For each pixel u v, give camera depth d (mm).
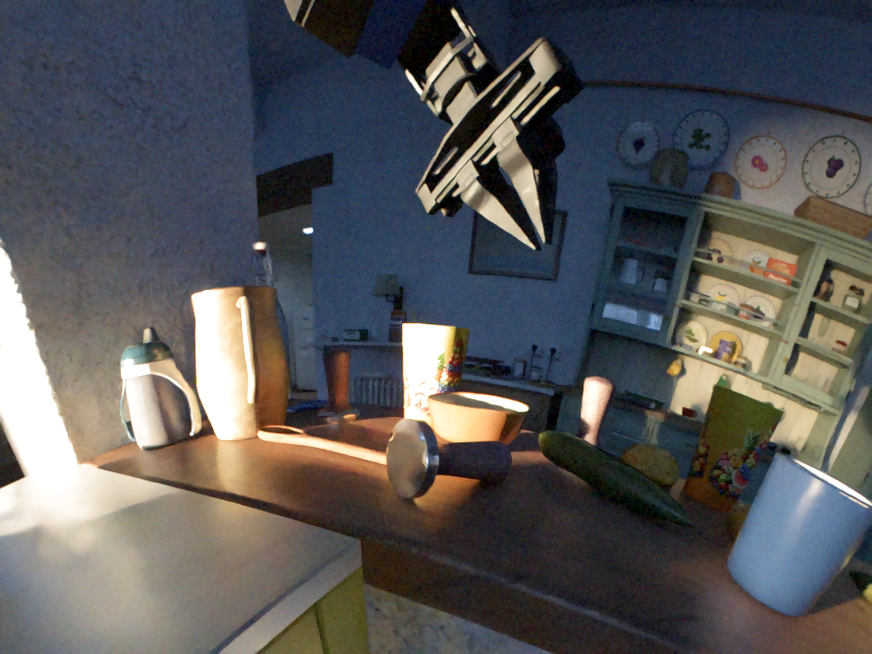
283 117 1356
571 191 1369
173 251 308
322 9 82
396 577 244
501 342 2183
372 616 358
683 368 1816
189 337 403
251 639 137
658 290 1425
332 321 2454
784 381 1419
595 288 1548
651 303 1644
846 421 1518
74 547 163
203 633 126
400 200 1672
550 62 100
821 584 195
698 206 1060
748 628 204
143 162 211
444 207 221
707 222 1163
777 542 199
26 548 161
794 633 209
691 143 974
